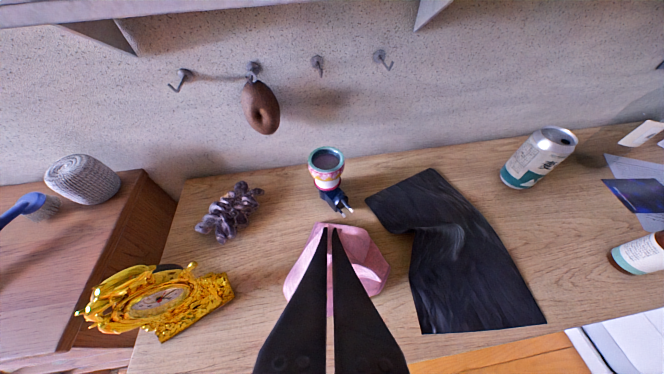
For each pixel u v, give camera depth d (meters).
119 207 0.390
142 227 0.434
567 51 0.389
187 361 0.296
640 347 0.744
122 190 0.413
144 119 0.370
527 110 0.490
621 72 0.444
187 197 0.462
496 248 0.378
